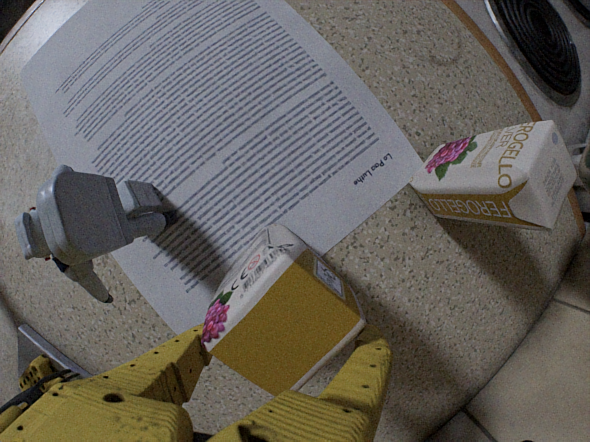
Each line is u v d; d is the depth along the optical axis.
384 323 0.185
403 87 0.174
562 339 0.157
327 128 0.172
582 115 0.210
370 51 0.170
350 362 0.070
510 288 0.194
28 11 0.138
